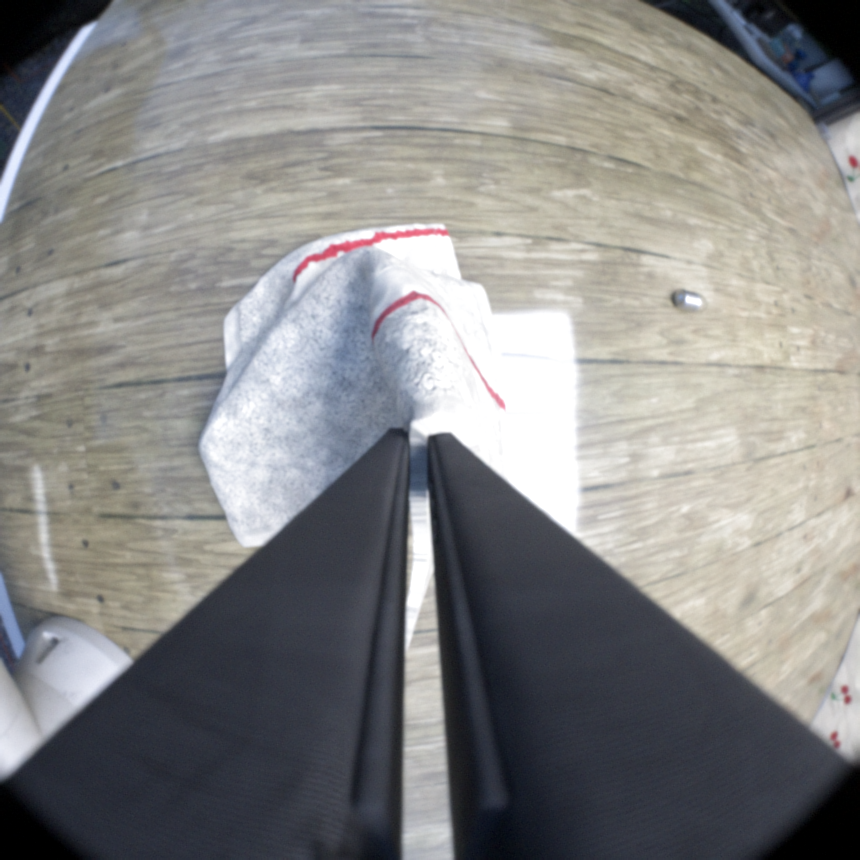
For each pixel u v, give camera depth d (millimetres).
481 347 211
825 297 328
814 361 321
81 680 174
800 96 613
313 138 239
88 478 222
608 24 274
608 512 277
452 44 250
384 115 245
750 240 300
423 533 102
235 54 223
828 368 328
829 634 367
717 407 292
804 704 377
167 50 211
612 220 273
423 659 260
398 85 245
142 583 230
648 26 284
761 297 302
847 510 349
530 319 264
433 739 263
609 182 272
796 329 313
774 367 305
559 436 269
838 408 334
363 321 187
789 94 1326
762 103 319
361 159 244
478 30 253
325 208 242
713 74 301
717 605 302
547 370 244
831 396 330
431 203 252
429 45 247
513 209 261
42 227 205
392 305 135
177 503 234
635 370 277
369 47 240
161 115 218
